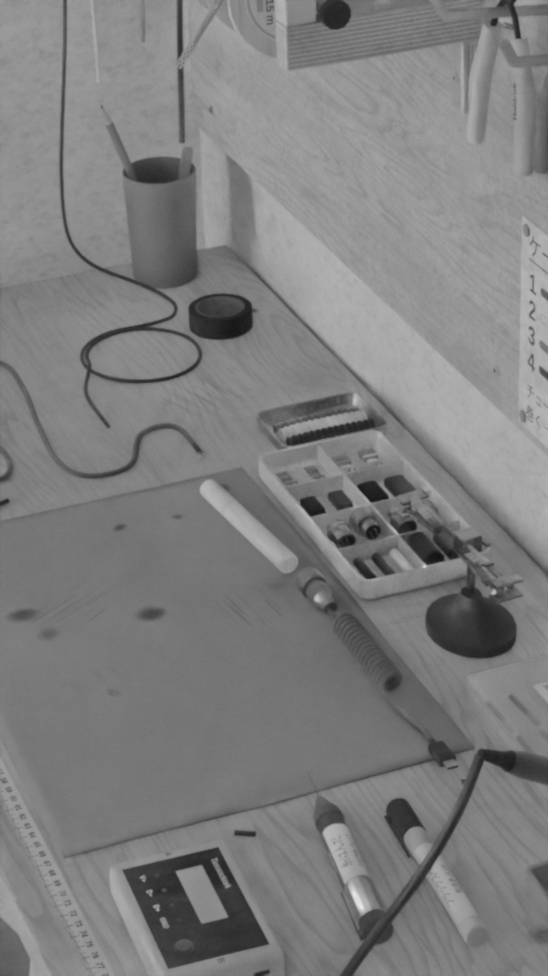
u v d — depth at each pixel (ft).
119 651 5.372
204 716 5.145
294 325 6.790
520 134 4.746
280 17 4.962
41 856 4.757
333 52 5.016
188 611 5.506
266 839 4.784
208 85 6.871
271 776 4.953
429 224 5.608
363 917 4.494
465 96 5.182
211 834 4.804
